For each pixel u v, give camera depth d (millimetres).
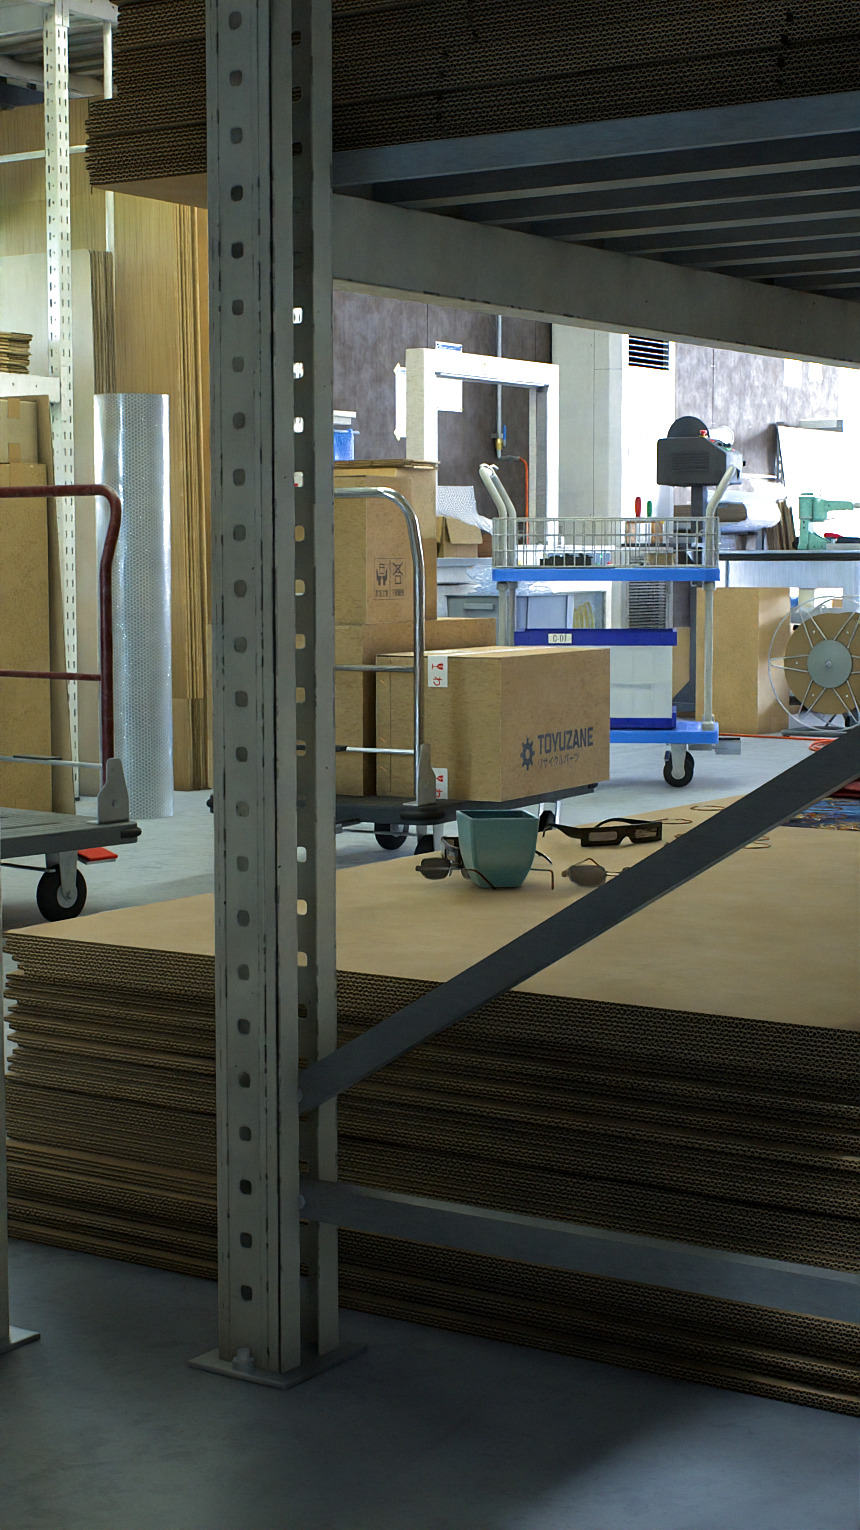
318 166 2168
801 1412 2125
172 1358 2272
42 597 6897
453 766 5460
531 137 2073
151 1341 2321
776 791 1923
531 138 2073
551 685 5619
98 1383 2203
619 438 11260
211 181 2151
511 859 2936
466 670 5424
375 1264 2398
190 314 7644
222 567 2177
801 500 10375
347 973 2361
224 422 2163
